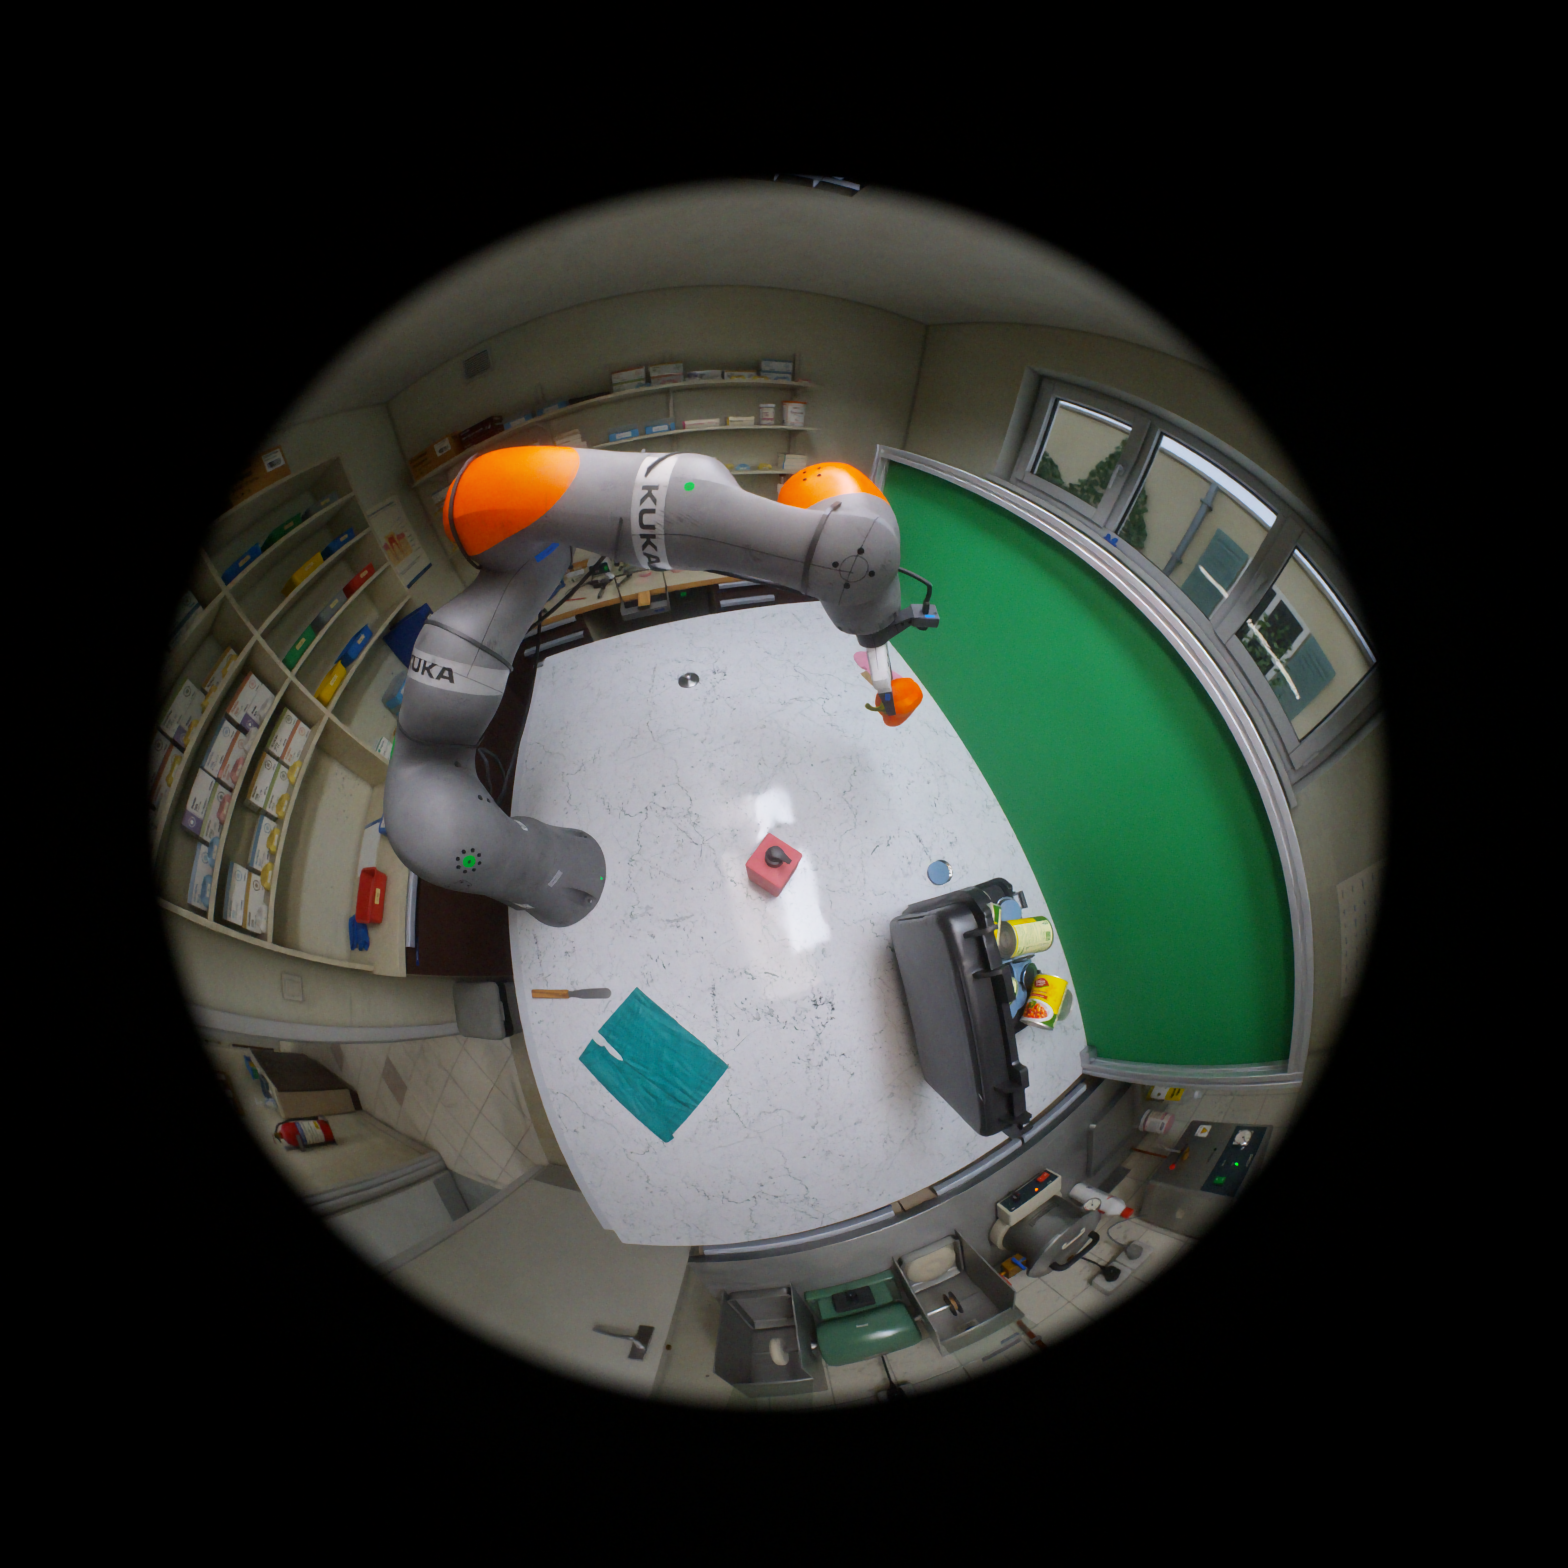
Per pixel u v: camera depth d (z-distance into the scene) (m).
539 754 0.784
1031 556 0.426
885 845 0.696
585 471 0.171
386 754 0.705
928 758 0.812
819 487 0.218
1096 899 0.472
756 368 0.701
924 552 0.717
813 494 0.222
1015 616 0.536
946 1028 0.303
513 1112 0.821
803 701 0.887
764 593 1.543
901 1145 0.383
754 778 0.766
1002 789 0.732
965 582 0.632
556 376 0.439
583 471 0.170
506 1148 0.678
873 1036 0.508
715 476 0.199
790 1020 0.525
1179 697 0.239
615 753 0.790
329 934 0.333
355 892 0.494
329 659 0.394
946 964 0.302
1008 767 0.695
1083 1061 0.403
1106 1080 0.343
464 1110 0.727
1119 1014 0.359
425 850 0.243
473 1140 0.629
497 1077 0.905
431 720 0.234
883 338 0.489
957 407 0.696
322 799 0.411
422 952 0.559
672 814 0.716
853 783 0.768
